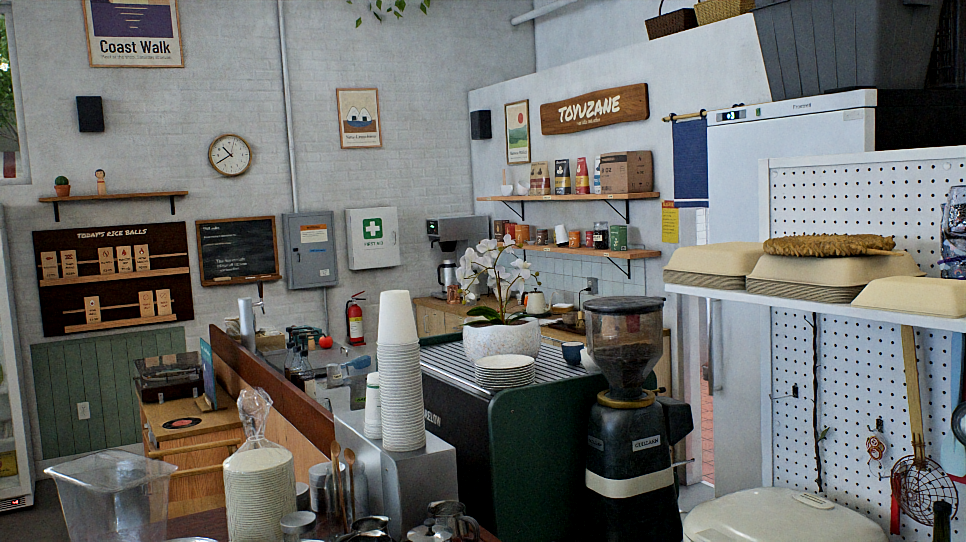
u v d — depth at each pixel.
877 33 2.598
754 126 2.902
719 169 3.076
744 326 3.042
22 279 5.190
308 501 1.804
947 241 1.322
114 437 5.514
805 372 1.717
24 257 5.186
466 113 6.569
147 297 5.505
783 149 2.797
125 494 4.975
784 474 1.797
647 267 4.755
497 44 6.652
